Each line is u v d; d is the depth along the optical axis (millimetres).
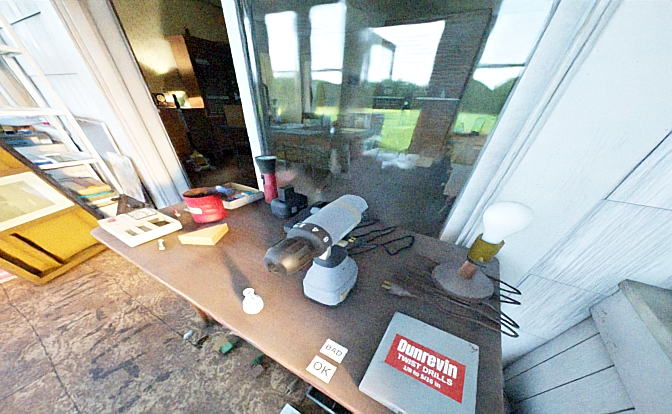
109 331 947
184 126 3001
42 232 1279
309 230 242
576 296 569
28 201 1189
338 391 269
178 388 772
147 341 915
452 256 520
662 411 340
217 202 605
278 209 637
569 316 604
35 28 1139
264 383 795
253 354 884
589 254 499
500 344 330
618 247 468
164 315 1026
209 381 795
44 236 1282
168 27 2941
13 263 1156
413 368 278
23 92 2021
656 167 379
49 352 863
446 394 254
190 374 812
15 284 1157
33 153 1828
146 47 2844
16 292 1111
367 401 261
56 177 1826
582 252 504
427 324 335
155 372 814
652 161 377
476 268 396
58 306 1048
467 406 245
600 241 477
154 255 484
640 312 424
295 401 751
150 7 2734
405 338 313
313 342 322
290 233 252
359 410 253
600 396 457
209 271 446
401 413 239
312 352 310
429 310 380
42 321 977
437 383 264
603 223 459
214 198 590
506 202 323
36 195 1222
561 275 551
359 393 268
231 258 484
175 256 483
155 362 845
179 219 628
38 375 792
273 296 395
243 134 2380
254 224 618
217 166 3257
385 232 605
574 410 496
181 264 461
